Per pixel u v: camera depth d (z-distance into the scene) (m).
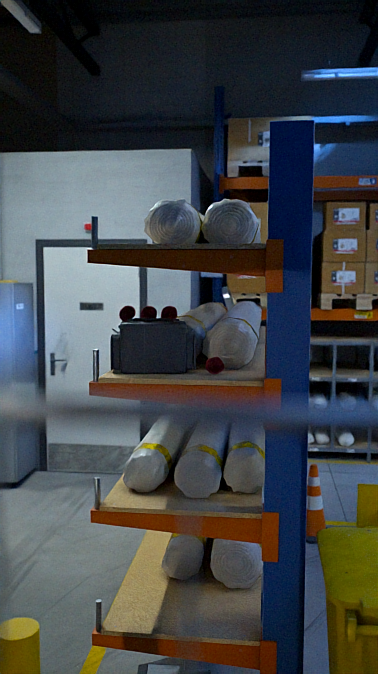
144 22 7.262
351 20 6.992
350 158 7.128
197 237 2.481
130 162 5.612
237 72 7.189
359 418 0.324
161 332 2.248
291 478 2.124
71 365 5.851
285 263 2.061
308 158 2.022
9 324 5.336
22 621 1.704
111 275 5.729
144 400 0.344
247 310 3.217
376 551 2.026
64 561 4.093
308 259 2.051
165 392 2.164
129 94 7.357
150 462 2.344
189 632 0.354
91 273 5.749
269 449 2.123
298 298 2.066
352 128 7.095
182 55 7.245
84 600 3.603
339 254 6.051
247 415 0.331
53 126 7.498
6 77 5.350
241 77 7.189
